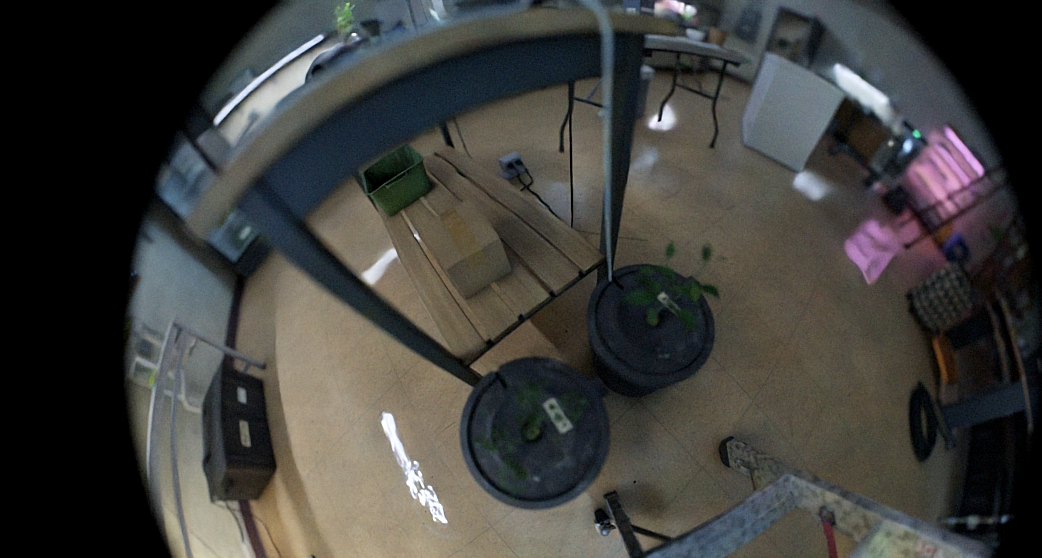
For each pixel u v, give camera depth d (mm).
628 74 246
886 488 585
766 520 391
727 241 1035
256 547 378
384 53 74
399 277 959
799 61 1684
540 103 1698
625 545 423
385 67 85
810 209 1224
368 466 674
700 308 595
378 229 1096
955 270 497
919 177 1348
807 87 788
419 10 767
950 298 582
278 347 835
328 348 835
